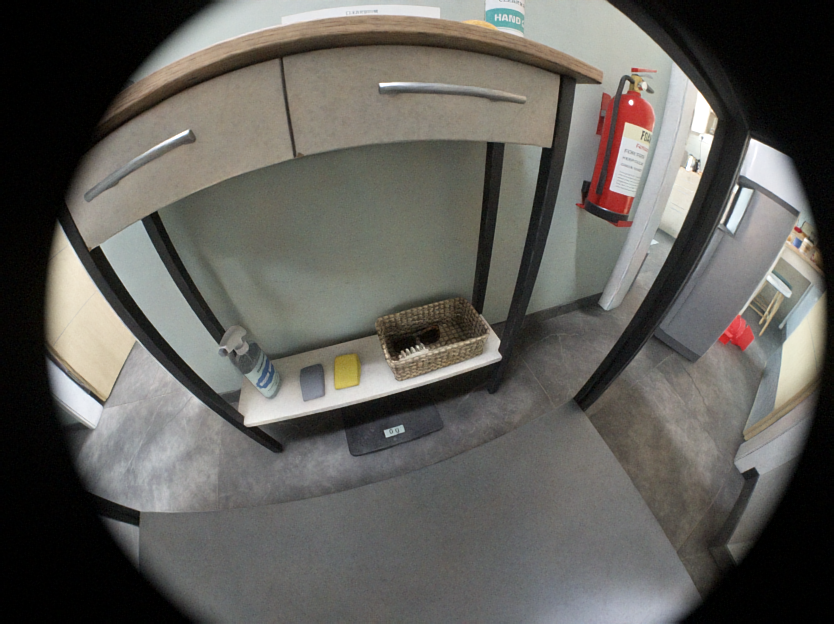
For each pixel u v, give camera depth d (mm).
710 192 171
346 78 172
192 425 640
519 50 167
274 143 191
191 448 574
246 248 455
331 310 662
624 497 348
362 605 234
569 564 274
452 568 294
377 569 288
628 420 694
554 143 293
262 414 512
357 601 238
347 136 218
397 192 511
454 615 227
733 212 545
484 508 375
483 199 541
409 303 747
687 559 289
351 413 733
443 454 665
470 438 701
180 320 473
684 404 697
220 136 158
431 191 535
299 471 598
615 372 405
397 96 203
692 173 1618
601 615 181
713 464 484
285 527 322
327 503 372
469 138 262
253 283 516
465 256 700
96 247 138
